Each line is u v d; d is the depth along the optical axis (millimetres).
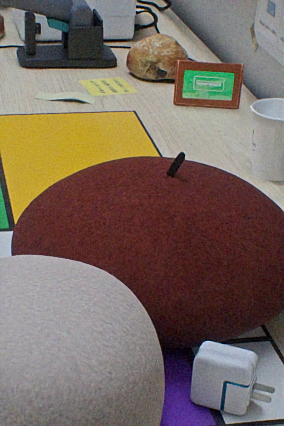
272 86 1355
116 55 1545
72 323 591
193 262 733
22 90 1367
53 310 600
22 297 611
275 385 739
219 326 730
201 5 1688
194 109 1322
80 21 1442
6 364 560
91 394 561
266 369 758
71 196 803
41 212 811
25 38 1470
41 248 775
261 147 1090
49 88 1380
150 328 638
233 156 1170
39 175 1089
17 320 589
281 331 815
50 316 594
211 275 731
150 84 1415
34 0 1430
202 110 1319
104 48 1524
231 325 735
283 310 846
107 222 759
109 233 751
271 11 1340
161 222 751
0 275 643
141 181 794
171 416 700
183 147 1191
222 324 730
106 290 636
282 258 773
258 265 752
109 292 636
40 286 625
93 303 615
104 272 670
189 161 863
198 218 759
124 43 1611
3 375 556
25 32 1465
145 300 721
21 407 552
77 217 775
